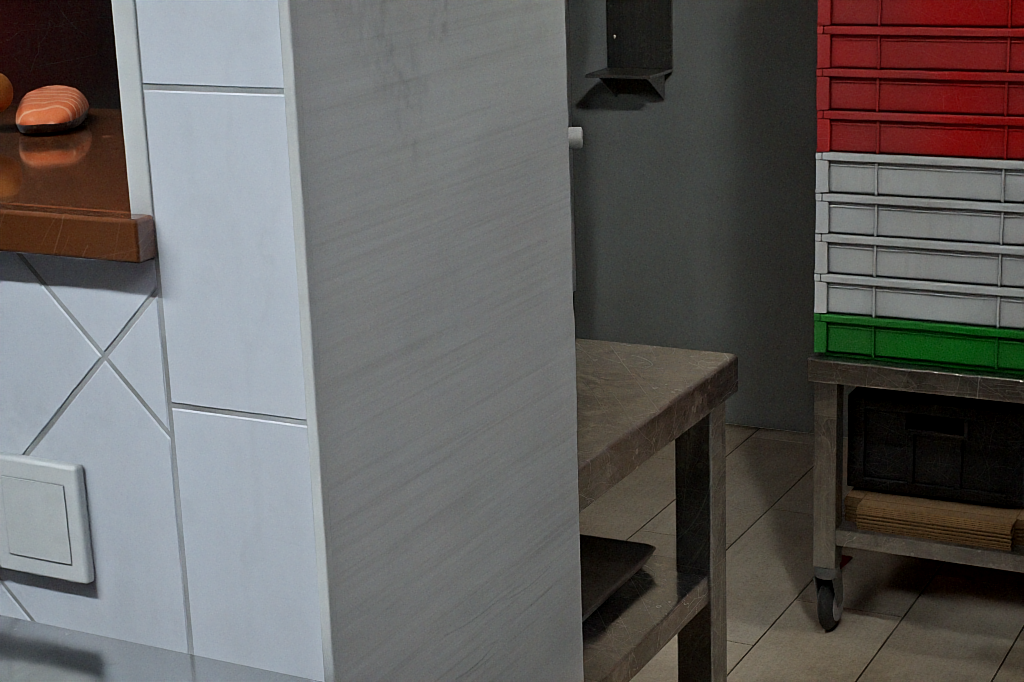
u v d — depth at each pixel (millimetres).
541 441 1402
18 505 1241
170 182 1126
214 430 1160
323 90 1094
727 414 4338
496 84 1286
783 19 4033
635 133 4266
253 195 1100
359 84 1129
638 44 4195
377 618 1207
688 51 4154
